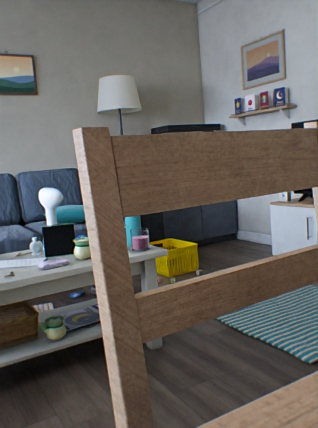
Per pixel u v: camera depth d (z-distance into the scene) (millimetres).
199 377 1598
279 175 593
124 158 462
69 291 2824
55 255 1843
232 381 1552
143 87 3954
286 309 2190
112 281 441
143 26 3910
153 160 482
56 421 1392
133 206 464
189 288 499
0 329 1640
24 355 1589
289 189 602
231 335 1945
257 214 3833
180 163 502
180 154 502
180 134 504
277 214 3047
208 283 515
